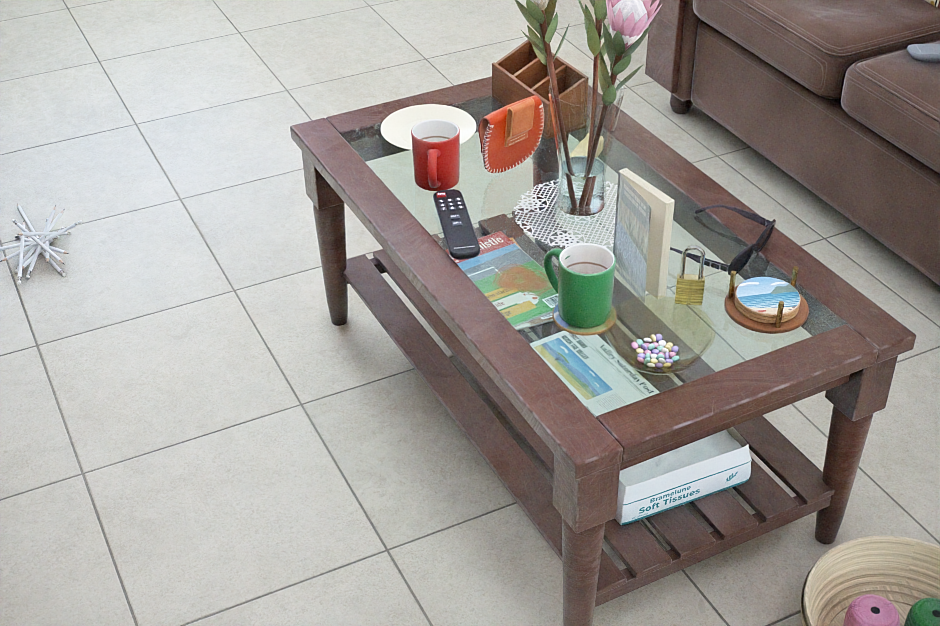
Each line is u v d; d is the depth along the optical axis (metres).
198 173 3.014
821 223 2.813
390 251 2.001
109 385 2.396
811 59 2.577
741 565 2.025
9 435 2.287
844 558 1.925
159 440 2.273
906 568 1.938
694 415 1.666
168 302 2.604
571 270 1.758
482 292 1.890
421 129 2.119
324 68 3.451
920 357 2.437
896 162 2.496
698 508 1.948
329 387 2.384
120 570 2.030
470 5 3.774
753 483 1.988
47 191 2.956
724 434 2.014
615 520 1.928
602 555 1.872
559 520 1.929
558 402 1.690
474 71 3.427
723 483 1.964
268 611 1.961
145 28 3.669
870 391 1.843
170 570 2.029
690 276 1.840
